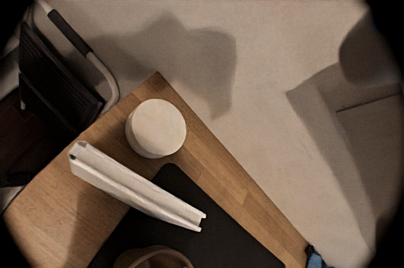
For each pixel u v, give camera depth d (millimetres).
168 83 395
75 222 247
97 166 153
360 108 231
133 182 167
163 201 178
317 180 375
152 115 315
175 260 239
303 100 275
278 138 353
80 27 418
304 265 557
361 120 245
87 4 354
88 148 150
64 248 230
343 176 331
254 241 439
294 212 508
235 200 436
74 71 596
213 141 435
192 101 404
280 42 235
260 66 274
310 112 282
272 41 240
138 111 301
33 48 473
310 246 573
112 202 283
